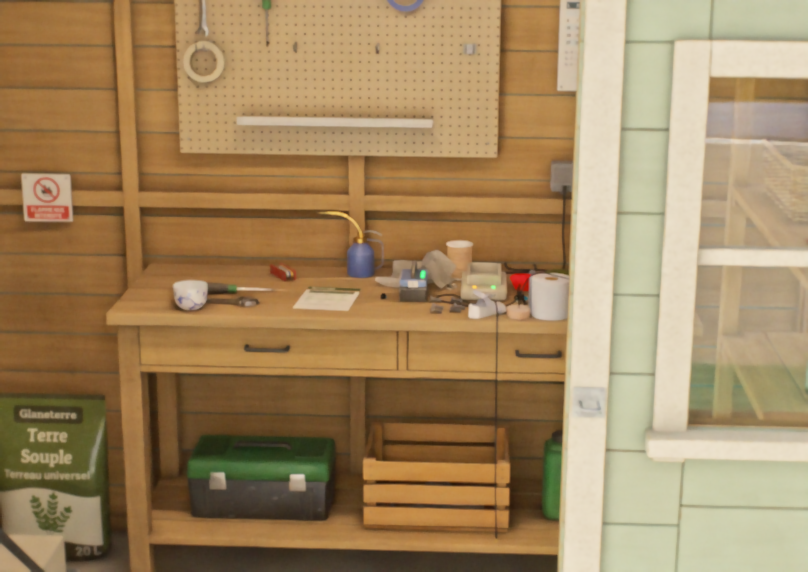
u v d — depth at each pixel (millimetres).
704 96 2010
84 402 4168
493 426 4189
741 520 2202
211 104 4043
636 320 2119
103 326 4306
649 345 2129
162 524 4008
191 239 4218
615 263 2097
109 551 4326
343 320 3696
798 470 2176
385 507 3962
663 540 2217
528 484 4291
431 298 3834
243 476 4002
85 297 4283
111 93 4105
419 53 3977
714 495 2193
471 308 3699
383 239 4192
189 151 4084
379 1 3942
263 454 4041
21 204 4176
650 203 2069
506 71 4038
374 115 4031
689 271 2082
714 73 2000
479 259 4196
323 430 4370
